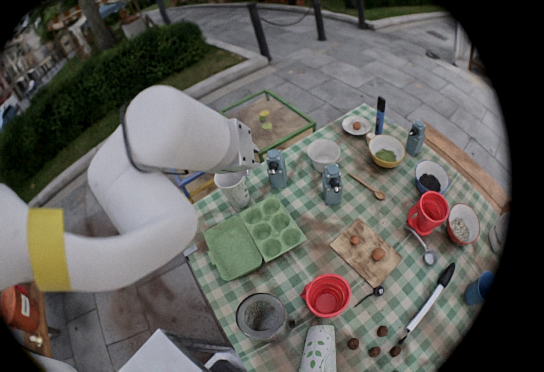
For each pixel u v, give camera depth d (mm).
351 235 541
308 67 2522
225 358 894
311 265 532
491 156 1149
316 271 519
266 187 708
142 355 496
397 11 3435
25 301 839
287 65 2663
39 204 2341
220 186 607
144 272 192
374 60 2358
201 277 586
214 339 1095
